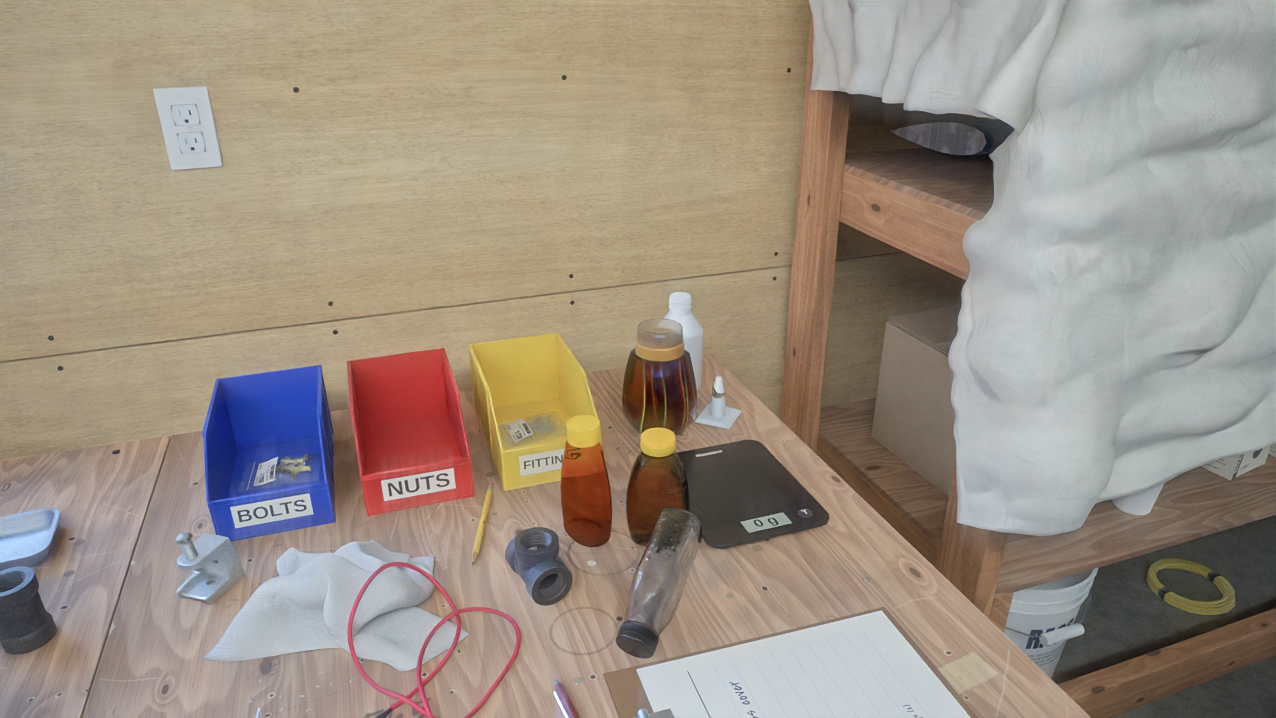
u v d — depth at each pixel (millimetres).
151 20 1106
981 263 976
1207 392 1011
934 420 1414
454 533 1038
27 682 811
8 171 1119
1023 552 1270
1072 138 864
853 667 820
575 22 1292
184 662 838
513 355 1308
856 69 1179
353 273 1335
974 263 1000
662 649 856
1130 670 1444
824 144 1379
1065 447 946
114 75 1117
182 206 1211
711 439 1249
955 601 919
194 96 1155
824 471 1166
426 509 1086
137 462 1192
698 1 1342
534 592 898
